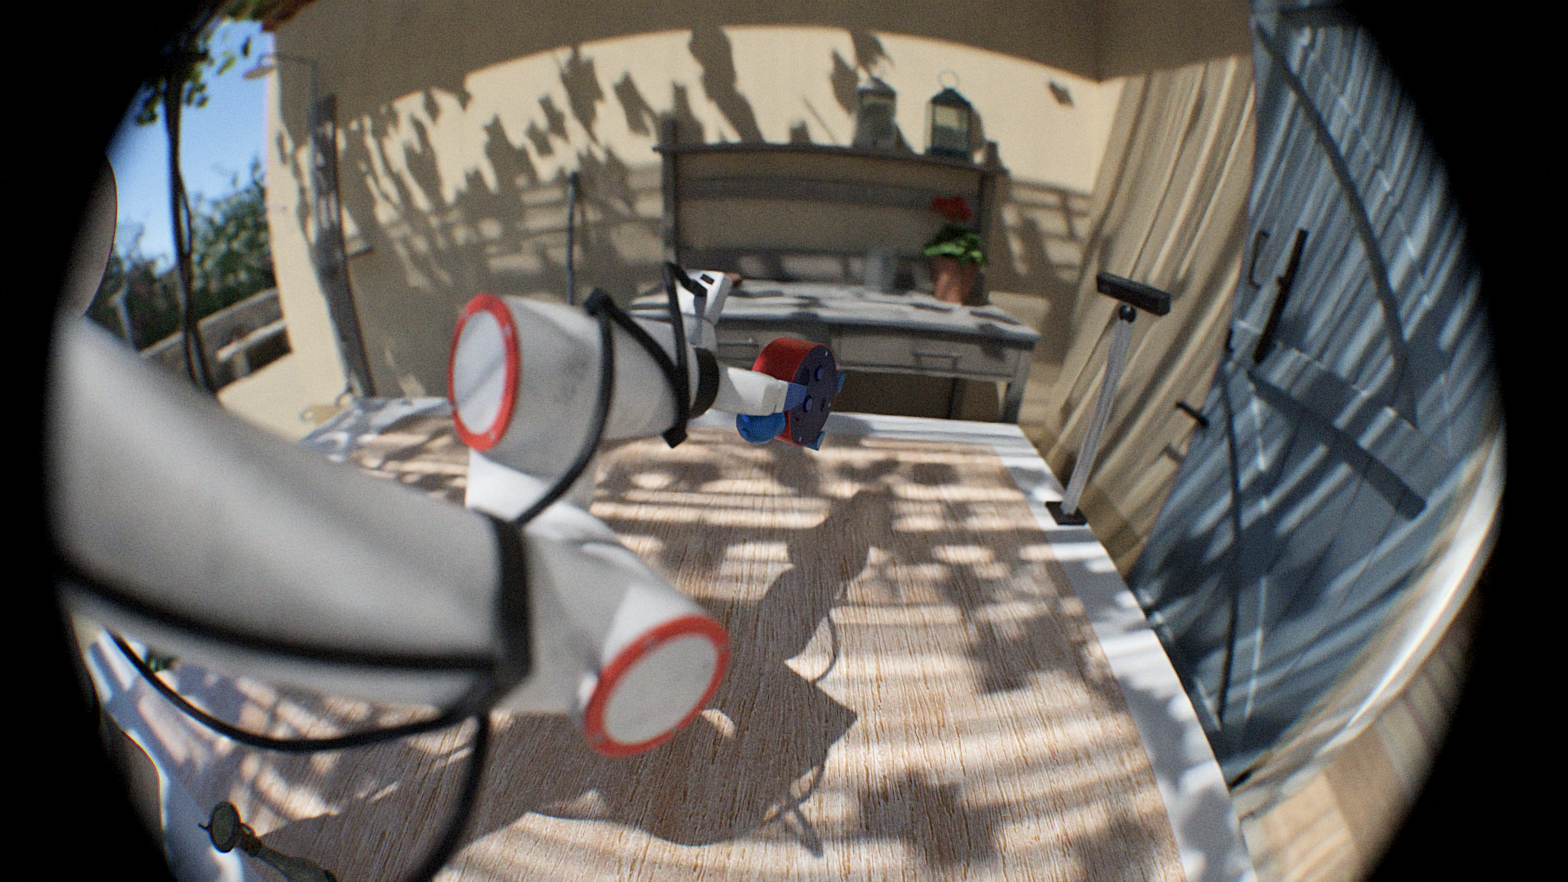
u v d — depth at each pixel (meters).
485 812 0.303
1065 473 1.655
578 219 1.524
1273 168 0.512
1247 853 0.196
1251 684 0.592
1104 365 1.395
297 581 0.077
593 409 0.243
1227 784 0.577
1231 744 0.591
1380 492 0.351
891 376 1.778
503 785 0.331
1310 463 0.534
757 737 0.408
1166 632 0.919
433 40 1.104
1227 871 0.191
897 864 0.294
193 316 0.993
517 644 0.127
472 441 0.218
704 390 0.335
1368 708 0.361
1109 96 1.094
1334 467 0.469
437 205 1.470
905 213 1.477
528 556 0.150
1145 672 0.434
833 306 1.258
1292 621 0.531
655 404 0.283
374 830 0.248
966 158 1.233
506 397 0.197
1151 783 0.310
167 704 0.216
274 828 0.193
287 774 0.252
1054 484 0.803
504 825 0.297
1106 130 1.169
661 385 0.281
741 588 0.585
